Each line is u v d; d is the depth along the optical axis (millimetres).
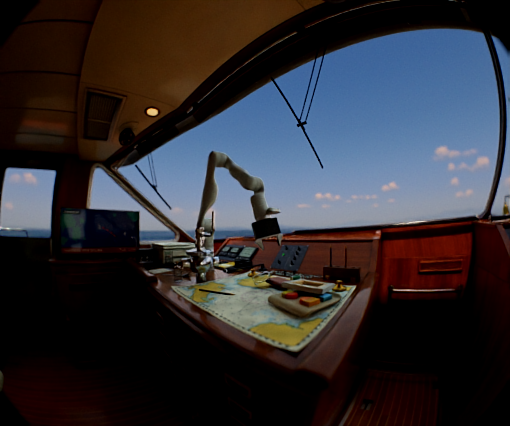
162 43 460
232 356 318
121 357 997
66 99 543
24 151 690
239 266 1153
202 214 1074
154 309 669
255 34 487
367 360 979
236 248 1478
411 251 914
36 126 567
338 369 206
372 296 478
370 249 848
